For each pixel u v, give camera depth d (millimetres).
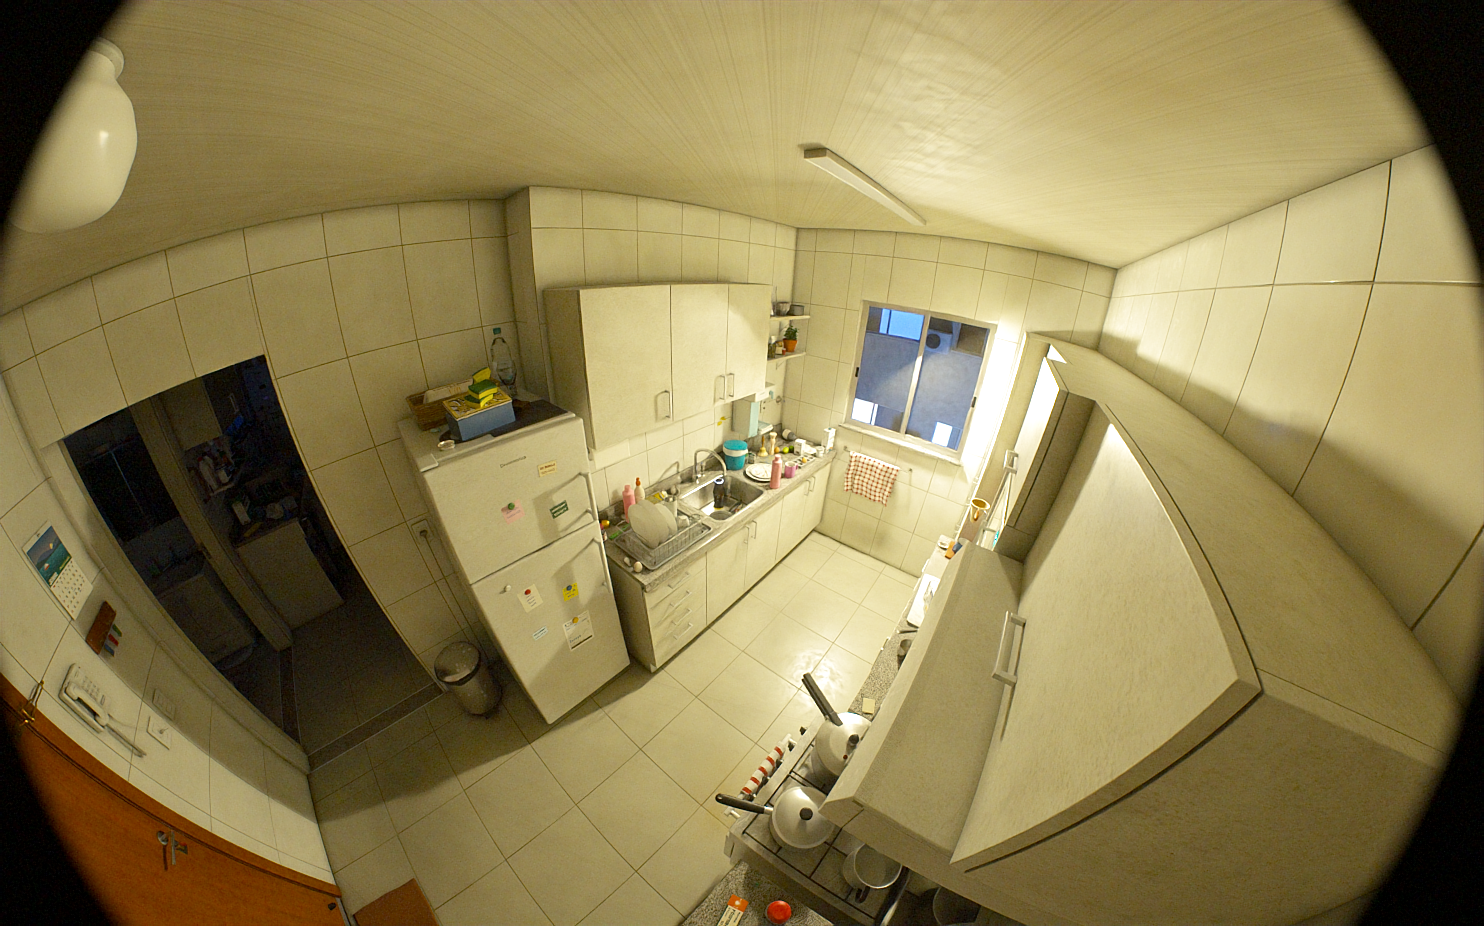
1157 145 334
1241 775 78
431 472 994
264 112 229
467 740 1650
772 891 715
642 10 307
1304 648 80
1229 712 87
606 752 1745
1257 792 69
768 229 2373
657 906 1103
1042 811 186
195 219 384
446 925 816
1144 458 305
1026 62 297
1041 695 312
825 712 1094
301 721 1382
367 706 1639
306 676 1649
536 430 1272
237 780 633
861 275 2465
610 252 1599
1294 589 117
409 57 283
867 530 3213
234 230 592
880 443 2857
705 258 2057
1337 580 109
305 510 2137
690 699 2078
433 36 260
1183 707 113
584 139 788
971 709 423
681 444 2471
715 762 1750
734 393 2142
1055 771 205
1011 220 1227
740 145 884
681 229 1849
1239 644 99
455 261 1315
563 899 1066
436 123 518
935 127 600
